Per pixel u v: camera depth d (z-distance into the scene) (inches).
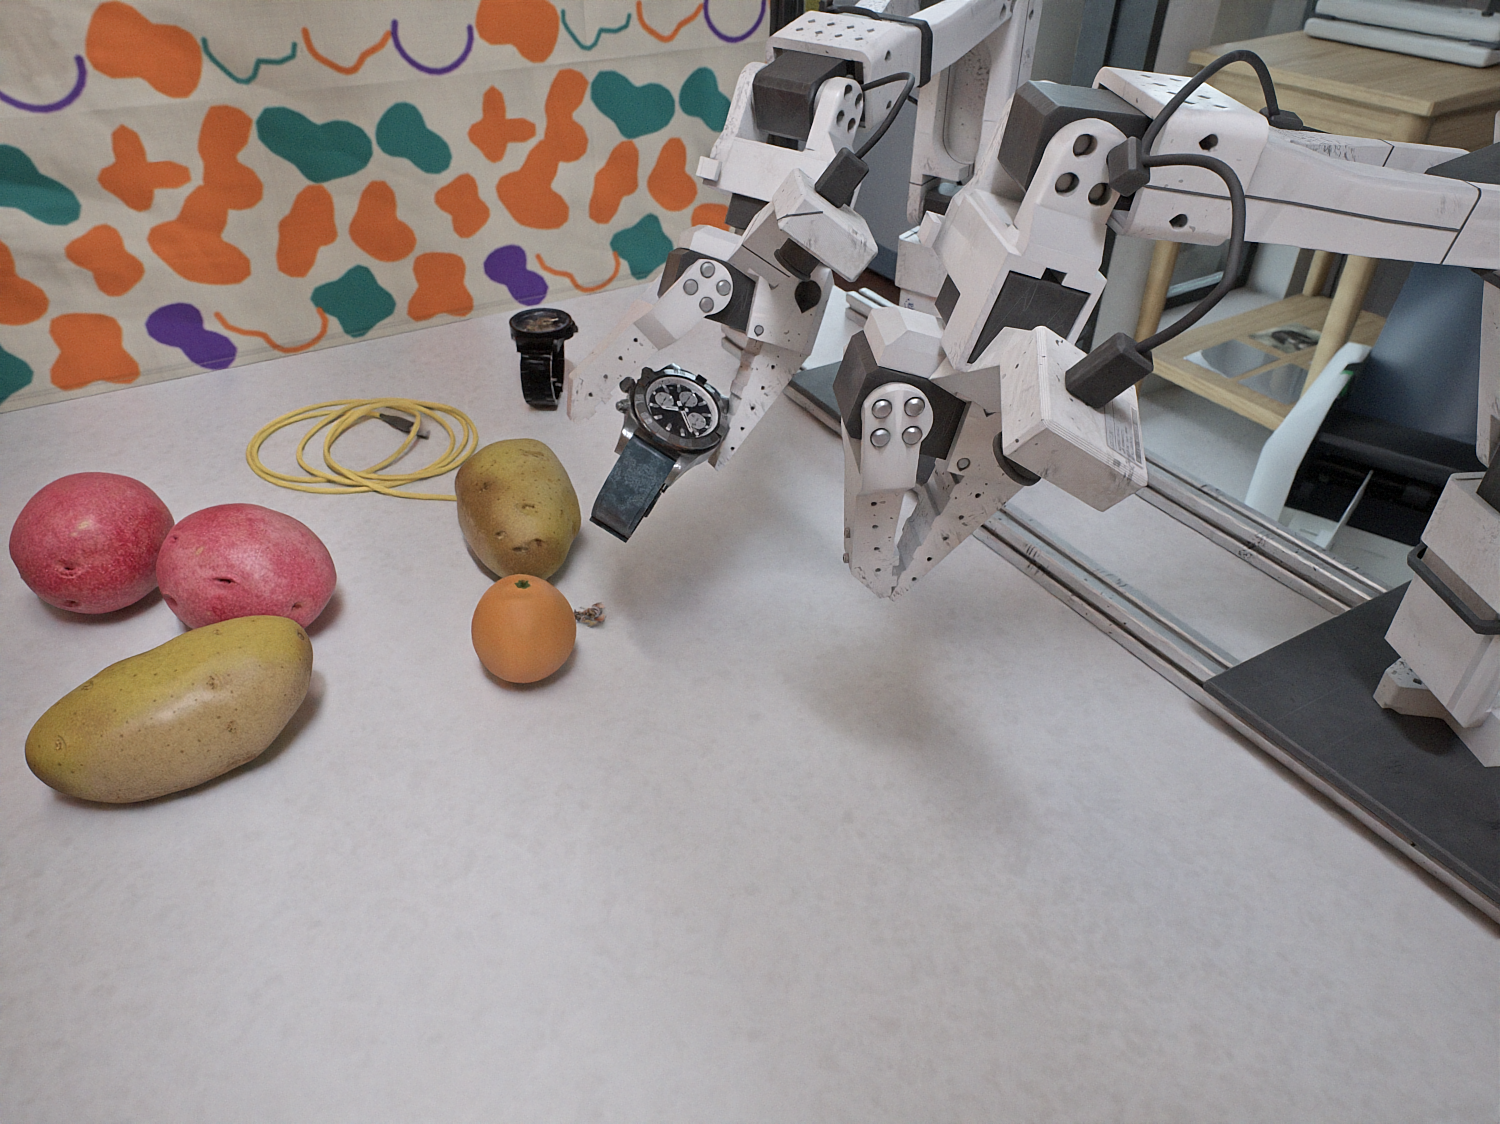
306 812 17.98
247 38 27.14
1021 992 15.50
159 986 15.46
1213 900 16.81
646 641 21.55
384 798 18.23
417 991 15.41
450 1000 15.30
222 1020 15.05
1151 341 10.08
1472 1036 15.13
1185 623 20.95
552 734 19.46
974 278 12.20
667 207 35.41
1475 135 70.06
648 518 25.06
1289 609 22.63
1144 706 20.24
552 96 31.68
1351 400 67.40
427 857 17.26
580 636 21.64
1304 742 18.11
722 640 21.60
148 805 18.08
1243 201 9.72
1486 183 12.58
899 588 15.31
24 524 20.61
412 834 17.63
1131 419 11.05
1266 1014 15.31
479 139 31.23
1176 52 77.27
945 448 13.71
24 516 20.75
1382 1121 14.17
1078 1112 14.16
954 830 17.82
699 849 17.44
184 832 17.63
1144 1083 14.49
